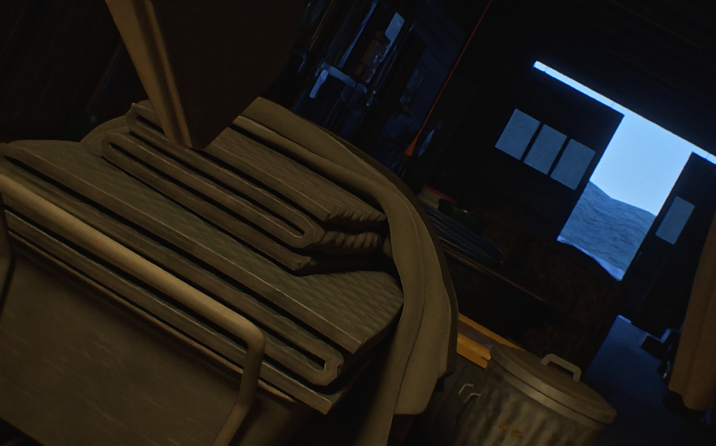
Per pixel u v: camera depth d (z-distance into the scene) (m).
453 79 19.983
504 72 20.035
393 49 12.631
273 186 1.834
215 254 1.703
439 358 2.228
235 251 1.774
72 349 1.785
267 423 1.745
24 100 6.028
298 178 1.997
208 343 1.707
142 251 1.713
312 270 1.934
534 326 8.165
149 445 1.780
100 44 6.499
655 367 13.477
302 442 3.651
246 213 1.839
